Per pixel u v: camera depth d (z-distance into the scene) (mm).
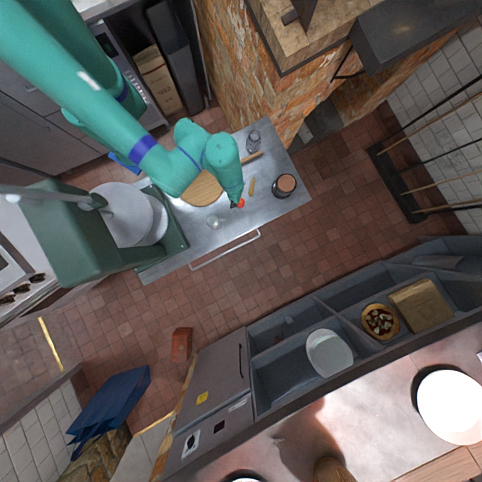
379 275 1522
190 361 1657
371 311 1151
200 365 1323
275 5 648
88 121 314
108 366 1659
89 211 443
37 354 1667
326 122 1660
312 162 1745
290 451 721
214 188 813
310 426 725
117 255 454
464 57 1208
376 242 1705
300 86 844
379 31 642
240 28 847
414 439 723
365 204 1725
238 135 834
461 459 720
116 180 1741
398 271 1419
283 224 1716
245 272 1695
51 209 384
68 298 1406
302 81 821
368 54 658
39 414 1327
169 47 1441
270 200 818
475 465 719
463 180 1460
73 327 1676
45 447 1293
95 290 1691
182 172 410
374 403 728
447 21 642
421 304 1114
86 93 293
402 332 1149
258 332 1501
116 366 1659
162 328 1672
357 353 1144
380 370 734
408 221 1706
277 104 876
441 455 723
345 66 882
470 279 1011
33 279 840
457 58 1233
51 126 1230
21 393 1653
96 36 962
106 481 1356
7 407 1650
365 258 1698
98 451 1384
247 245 1707
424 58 1268
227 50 1071
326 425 725
